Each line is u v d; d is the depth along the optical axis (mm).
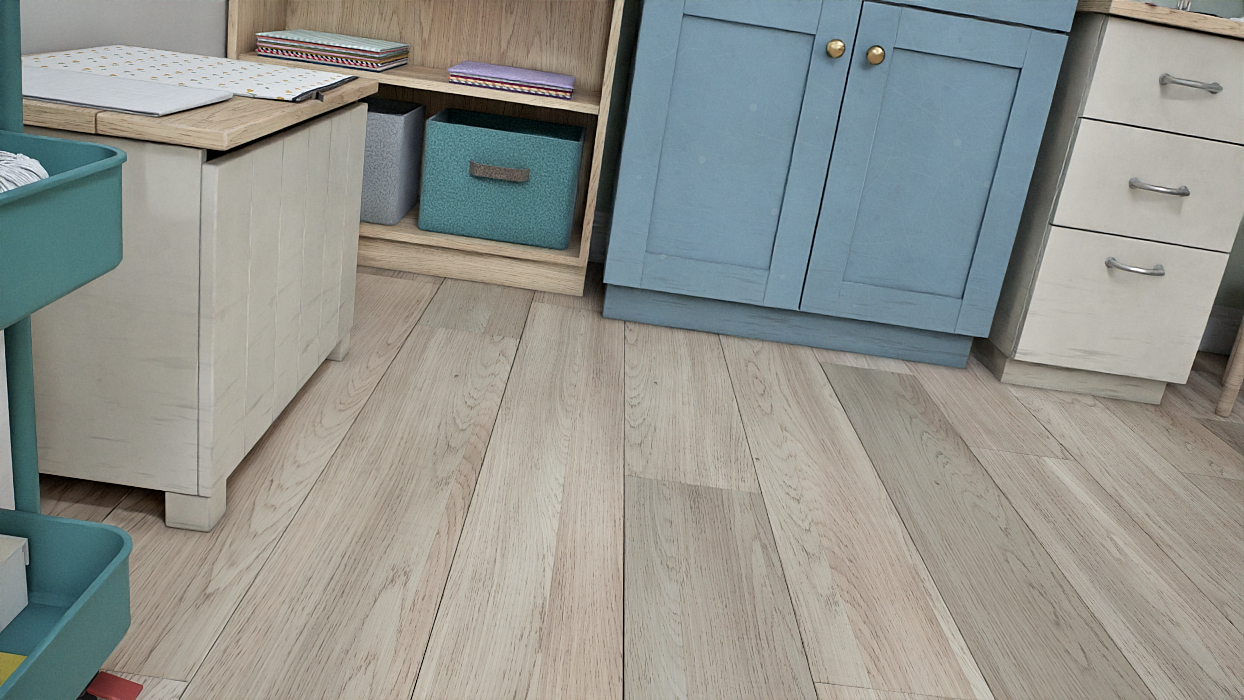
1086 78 1781
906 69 1820
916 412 1769
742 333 2031
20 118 656
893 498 1423
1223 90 1765
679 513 1290
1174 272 1875
